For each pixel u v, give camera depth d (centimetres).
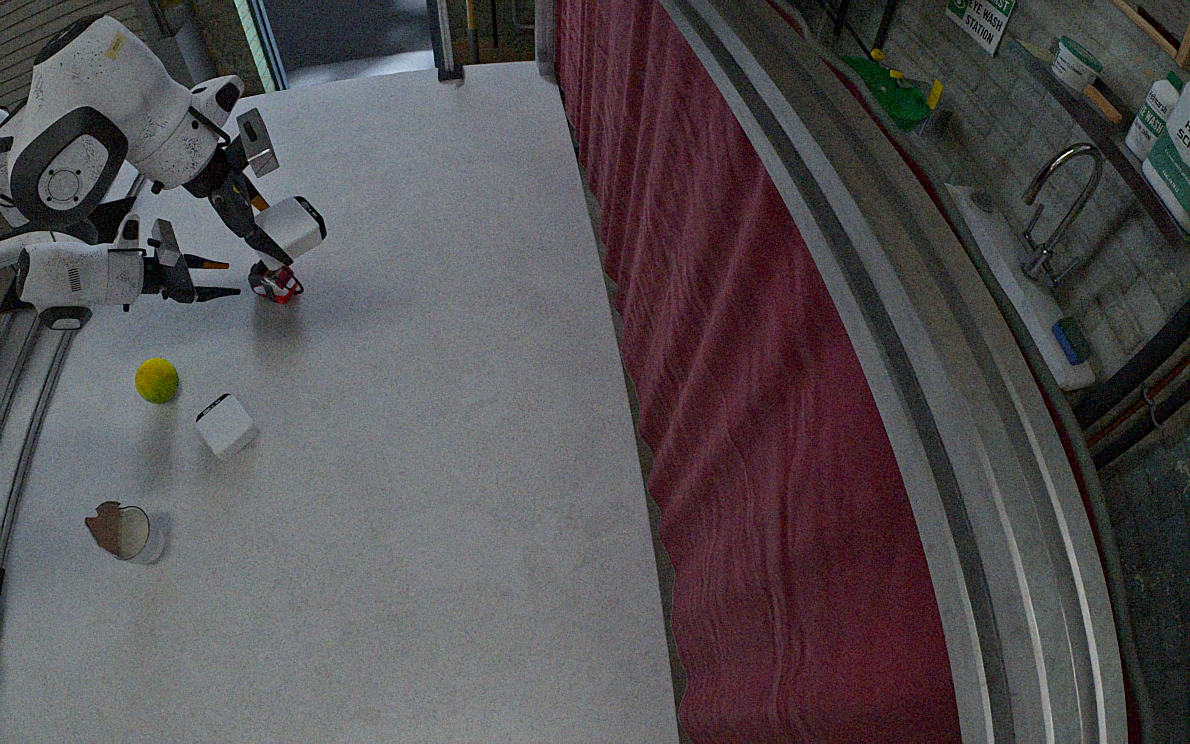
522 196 101.9
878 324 17.1
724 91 26.9
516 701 57.5
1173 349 50.7
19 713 53.8
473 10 216.8
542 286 89.8
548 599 63.9
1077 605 9.1
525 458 74.1
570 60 103.9
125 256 68.5
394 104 122.6
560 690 57.9
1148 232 57.0
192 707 57.0
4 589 64.2
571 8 94.9
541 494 71.2
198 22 223.1
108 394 83.3
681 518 58.2
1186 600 42.4
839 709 24.1
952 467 12.9
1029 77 80.6
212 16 222.5
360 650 61.4
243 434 75.3
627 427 75.6
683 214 52.2
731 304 40.5
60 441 78.6
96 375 85.6
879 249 16.1
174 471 75.2
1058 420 12.5
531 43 250.7
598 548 66.9
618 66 68.1
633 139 67.6
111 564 67.3
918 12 113.1
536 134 112.5
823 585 28.6
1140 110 48.4
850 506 25.4
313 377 82.8
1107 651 8.0
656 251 61.2
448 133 114.4
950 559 12.7
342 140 116.0
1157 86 42.2
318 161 112.4
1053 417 12.7
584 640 60.9
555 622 62.3
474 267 92.8
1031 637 9.0
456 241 96.4
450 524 69.7
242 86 49.4
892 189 17.8
